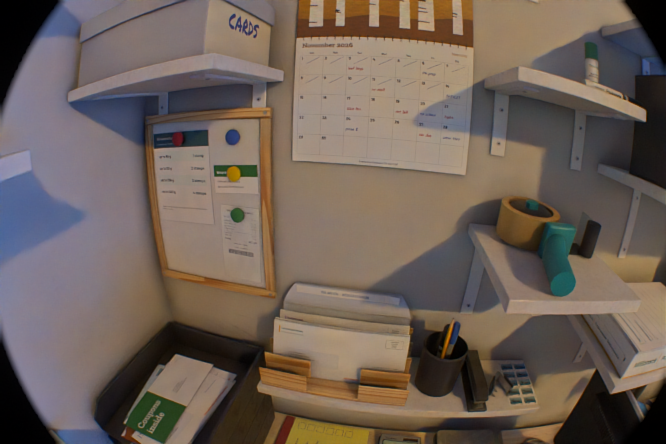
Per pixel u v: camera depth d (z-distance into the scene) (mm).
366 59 455
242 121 517
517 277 338
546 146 448
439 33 420
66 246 385
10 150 244
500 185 486
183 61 289
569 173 453
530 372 598
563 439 459
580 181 452
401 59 445
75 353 385
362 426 737
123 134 500
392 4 416
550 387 606
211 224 595
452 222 522
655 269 459
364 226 551
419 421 699
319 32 450
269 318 654
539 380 603
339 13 434
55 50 278
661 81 230
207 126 531
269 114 501
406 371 546
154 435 409
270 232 570
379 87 466
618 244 468
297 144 518
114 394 448
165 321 686
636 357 278
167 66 293
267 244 579
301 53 467
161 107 533
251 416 565
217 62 293
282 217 572
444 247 538
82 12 299
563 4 350
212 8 281
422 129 477
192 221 599
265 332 671
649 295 400
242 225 582
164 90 477
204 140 540
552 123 433
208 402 521
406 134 484
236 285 624
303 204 557
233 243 599
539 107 430
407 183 514
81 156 402
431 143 481
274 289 612
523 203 438
